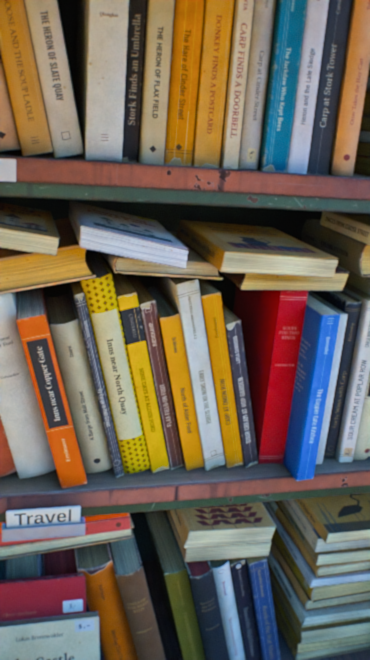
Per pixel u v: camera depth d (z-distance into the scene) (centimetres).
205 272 66.6
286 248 67.9
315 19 59.1
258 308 75.8
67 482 67.9
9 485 67.9
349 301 73.0
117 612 77.9
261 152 62.3
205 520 78.8
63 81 55.9
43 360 62.6
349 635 91.4
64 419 65.3
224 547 78.8
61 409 64.8
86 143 57.5
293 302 69.9
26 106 55.6
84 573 75.1
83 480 68.2
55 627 69.8
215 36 57.6
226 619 82.9
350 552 84.9
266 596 82.7
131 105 58.5
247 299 79.4
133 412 69.0
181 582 79.1
